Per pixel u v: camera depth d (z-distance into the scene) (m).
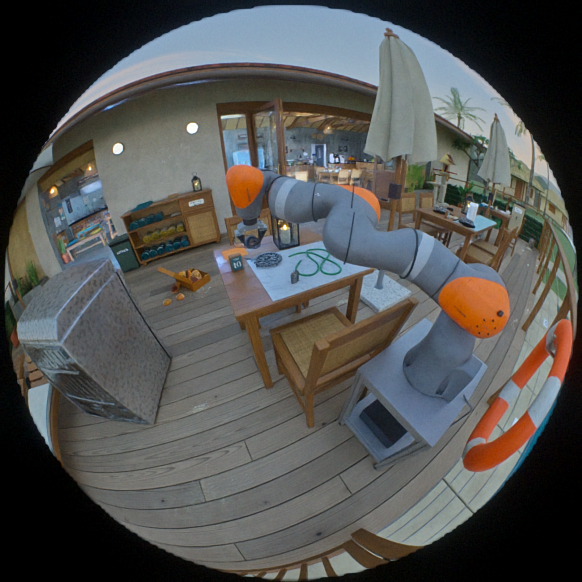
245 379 1.363
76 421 0.897
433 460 0.777
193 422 1.092
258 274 1.045
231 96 2.475
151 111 2.044
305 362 0.953
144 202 2.821
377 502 0.665
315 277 0.990
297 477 0.836
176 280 2.401
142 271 2.858
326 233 0.498
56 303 0.581
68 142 1.423
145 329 1.192
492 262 1.527
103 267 0.857
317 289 0.927
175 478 0.783
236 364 1.469
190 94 2.169
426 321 0.848
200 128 2.599
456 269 0.386
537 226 3.003
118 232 2.822
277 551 0.475
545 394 0.168
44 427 0.437
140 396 0.979
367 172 7.206
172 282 2.494
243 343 1.634
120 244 2.624
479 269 0.396
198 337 1.701
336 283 0.963
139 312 1.167
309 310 1.915
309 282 0.959
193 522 0.575
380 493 0.704
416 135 1.034
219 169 3.144
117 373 0.837
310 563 0.351
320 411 1.148
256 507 0.699
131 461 0.803
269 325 1.788
